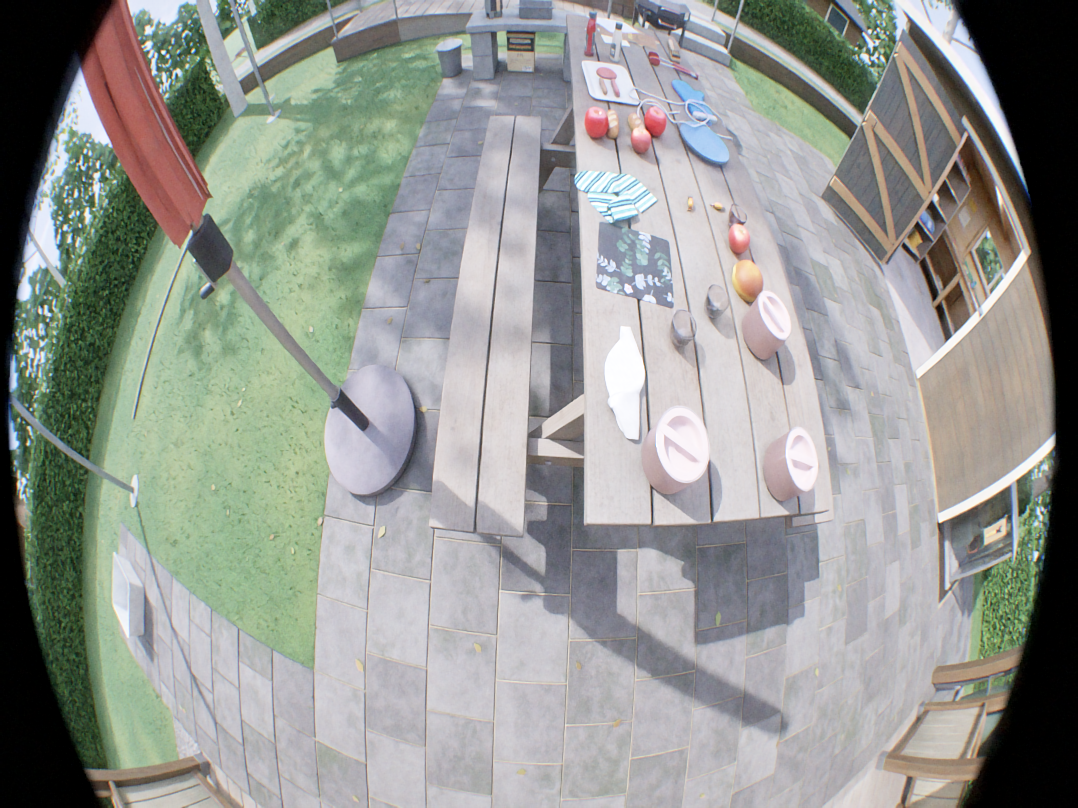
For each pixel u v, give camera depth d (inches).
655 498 25.52
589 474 26.04
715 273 32.43
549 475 55.72
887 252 75.49
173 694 34.16
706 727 42.59
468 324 43.45
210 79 97.06
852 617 45.36
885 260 79.03
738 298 31.59
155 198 10.10
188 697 35.63
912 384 64.38
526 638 48.21
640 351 29.24
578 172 36.52
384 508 53.53
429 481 55.07
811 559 50.34
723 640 47.15
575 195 74.99
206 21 52.91
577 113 40.65
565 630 48.63
